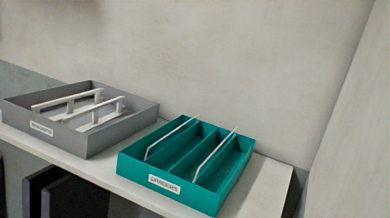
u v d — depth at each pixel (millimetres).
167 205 637
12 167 1494
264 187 781
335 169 498
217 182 750
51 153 728
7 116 802
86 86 1082
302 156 915
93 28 1087
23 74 1289
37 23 1184
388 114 306
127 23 1028
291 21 827
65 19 1125
